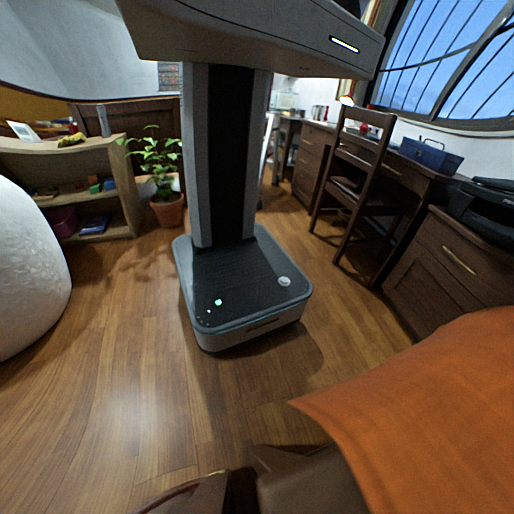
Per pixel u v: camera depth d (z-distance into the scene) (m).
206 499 0.253
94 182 1.106
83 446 0.476
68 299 0.841
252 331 0.720
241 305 0.682
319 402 0.133
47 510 0.415
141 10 0.188
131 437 0.507
